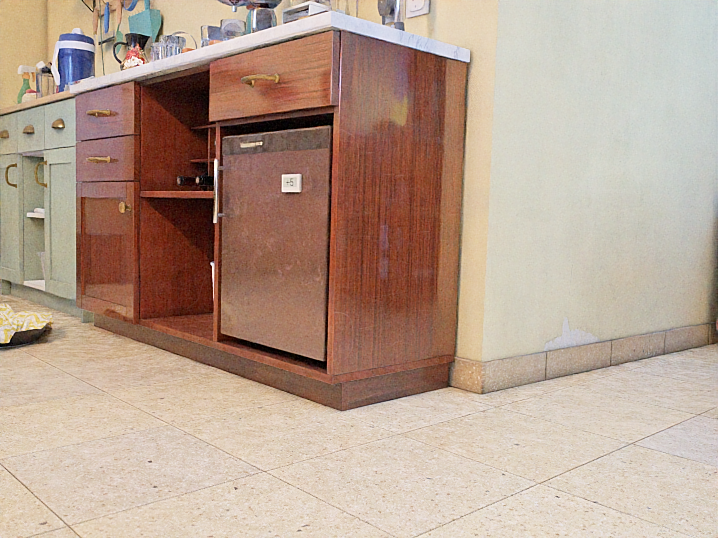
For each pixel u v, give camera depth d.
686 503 1.131
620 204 2.141
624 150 2.130
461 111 1.767
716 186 2.547
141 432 1.399
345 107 1.506
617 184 2.121
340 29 1.480
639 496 1.154
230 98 1.760
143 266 2.213
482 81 1.751
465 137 1.796
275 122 1.717
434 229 1.735
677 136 2.332
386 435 1.428
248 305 1.773
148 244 2.218
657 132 2.246
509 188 1.796
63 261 2.735
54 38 3.820
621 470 1.271
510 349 1.855
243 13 2.500
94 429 1.409
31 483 1.130
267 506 1.070
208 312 2.386
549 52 1.854
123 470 1.197
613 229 2.128
